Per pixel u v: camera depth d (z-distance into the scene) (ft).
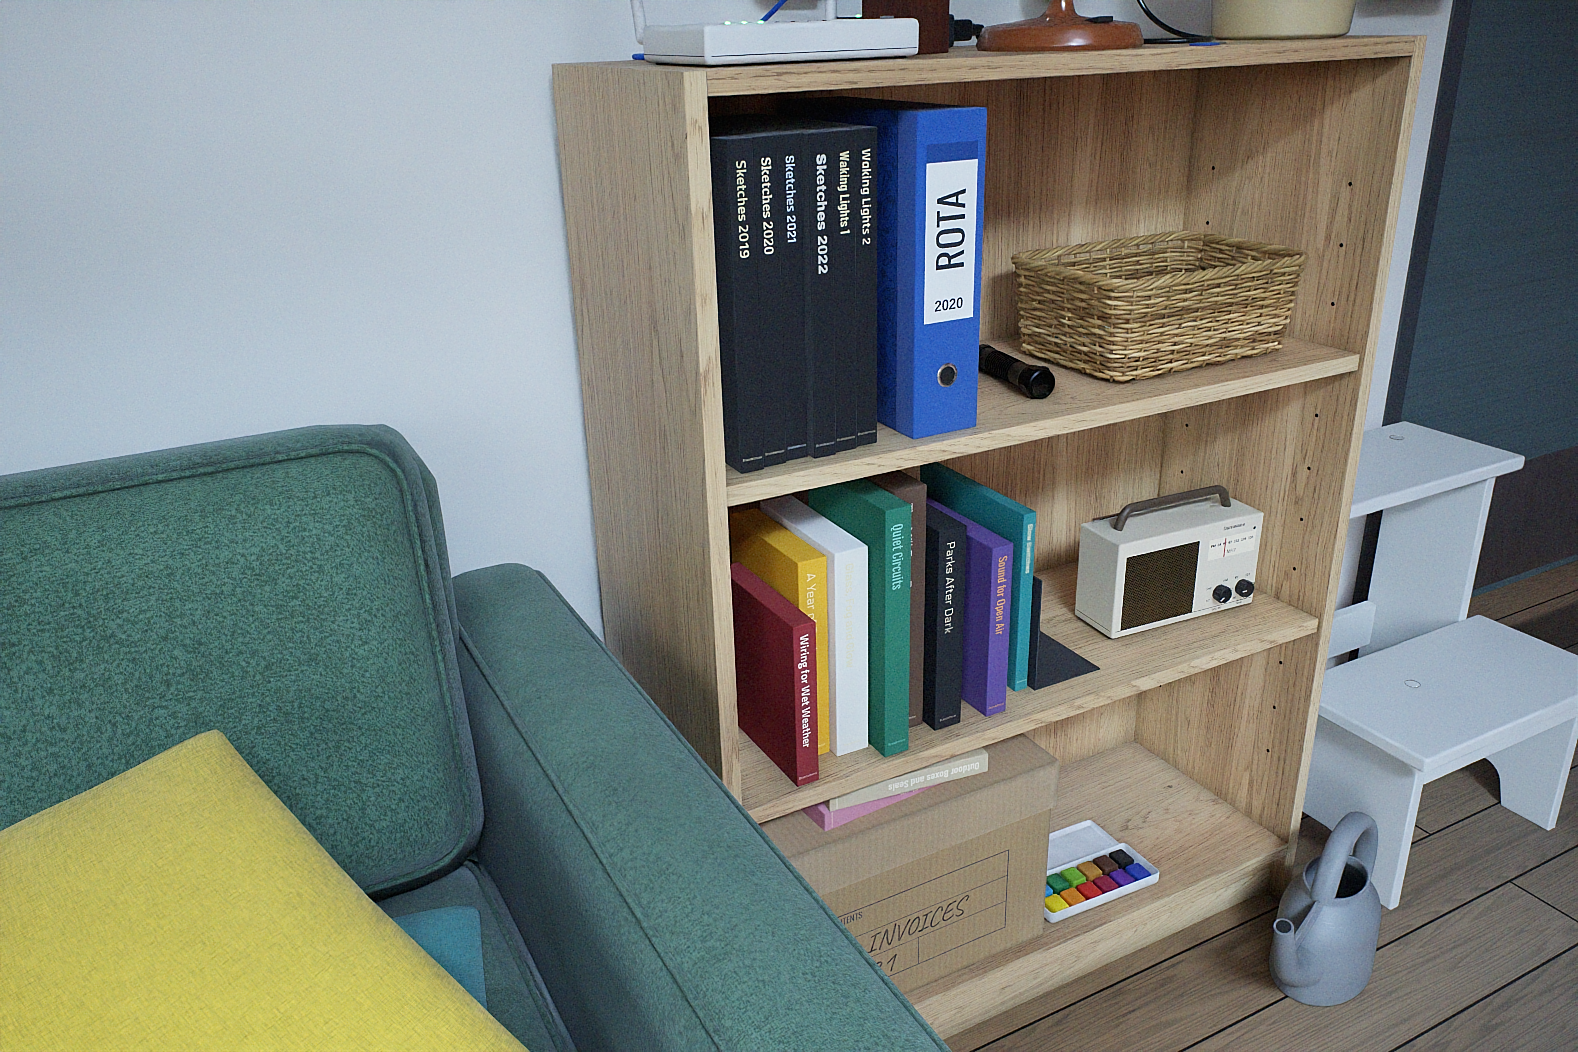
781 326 3.300
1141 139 4.722
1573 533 8.068
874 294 3.421
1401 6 5.318
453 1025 1.975
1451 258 6.545
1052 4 3.631
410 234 3.681
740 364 3.263
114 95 3.214
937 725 4.081
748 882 2.435
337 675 2.996
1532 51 6.306
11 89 3.107
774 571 3.836
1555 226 6.887
